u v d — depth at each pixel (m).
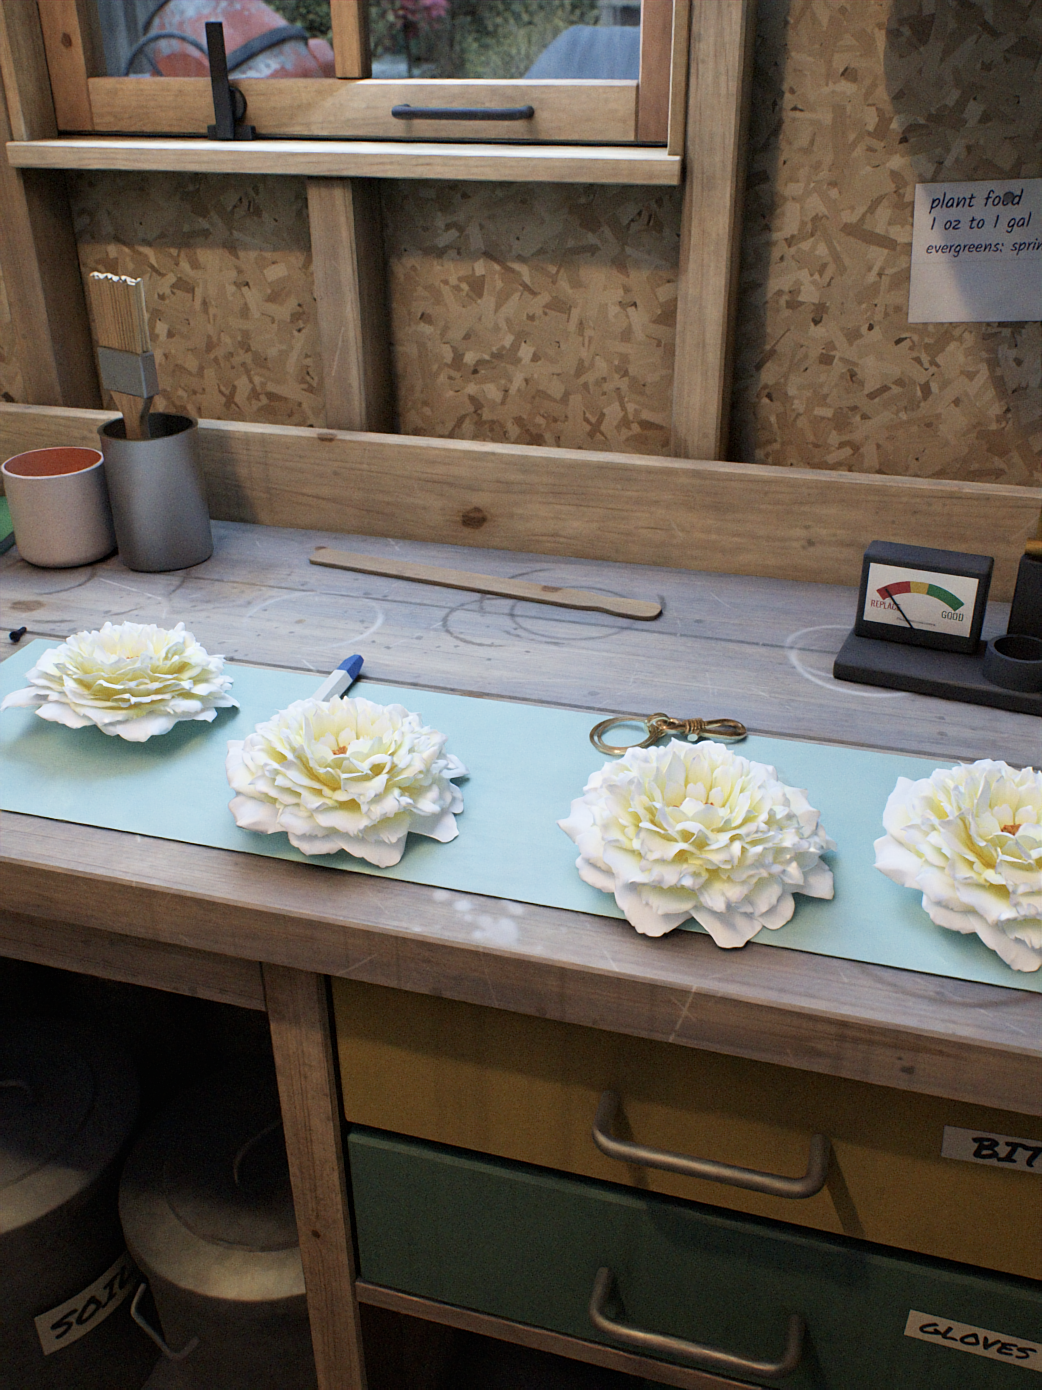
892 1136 0.646
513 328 1.085
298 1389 1.127
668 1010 0.612
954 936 0.631
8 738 0.809
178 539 1.039
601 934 0.637
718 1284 0.732
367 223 1.046
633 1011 0.619
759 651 0.911
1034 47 0.889
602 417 1.098
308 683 0.871
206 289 1.150
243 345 1.164
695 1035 0.614
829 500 0.989
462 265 1.073
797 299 1.009
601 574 1.036
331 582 1.027
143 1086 1.652
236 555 1.078
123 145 1.032
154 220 1.134
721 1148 0.683
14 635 0.930
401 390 1.140
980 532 0.967
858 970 0.612
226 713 0.835
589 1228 0.742
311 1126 0.771
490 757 0.784
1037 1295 0.670
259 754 0.698
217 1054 1.621
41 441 1.173
